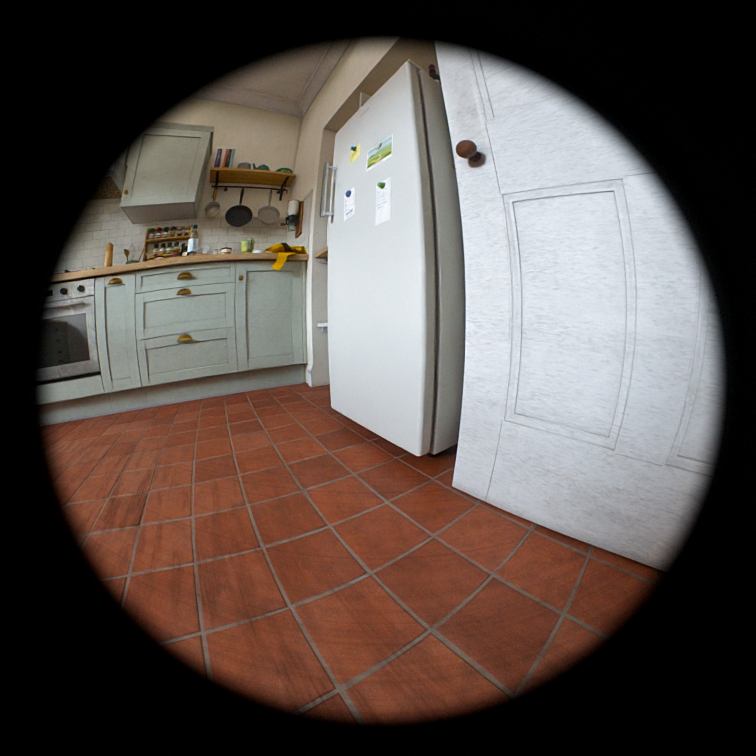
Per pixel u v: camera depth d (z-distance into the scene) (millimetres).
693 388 176
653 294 208
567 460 368
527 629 198
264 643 191
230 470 651
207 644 162
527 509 437
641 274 217
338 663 180
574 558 299
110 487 406
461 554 388
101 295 772
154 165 844
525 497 442
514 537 403
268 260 1429
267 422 1052
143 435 775
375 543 433
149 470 548
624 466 273
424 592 309
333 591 312
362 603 289
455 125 380
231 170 1289
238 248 1711
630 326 256
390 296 682
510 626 212
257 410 1206
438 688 142
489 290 457
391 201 608
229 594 259
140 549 273
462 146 347
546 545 357
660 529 200
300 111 1514
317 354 1667
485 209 412
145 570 236
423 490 610
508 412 470
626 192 191
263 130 1427
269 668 156
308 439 907
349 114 1096
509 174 342
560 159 252
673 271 173
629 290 244
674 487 192
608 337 295
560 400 385
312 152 1404
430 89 456
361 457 787
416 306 609
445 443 743
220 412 1146
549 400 403
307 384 1759
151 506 404
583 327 330
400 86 438
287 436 924
